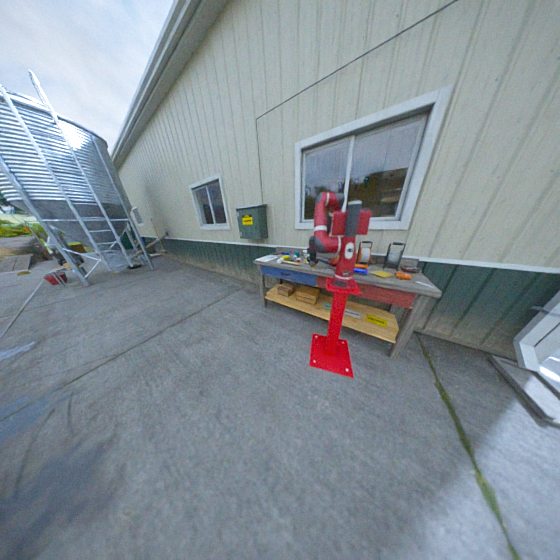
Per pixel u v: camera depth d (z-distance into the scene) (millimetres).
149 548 533
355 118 1225
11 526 575
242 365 1267
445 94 920
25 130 2118
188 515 597
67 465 733
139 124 3125
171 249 5208
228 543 539
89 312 2143
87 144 2787
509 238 999
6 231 19781
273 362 1286
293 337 1563
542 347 1077
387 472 686
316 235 980
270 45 1367
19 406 992
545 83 741
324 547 526
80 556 520
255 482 675
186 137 2552
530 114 796
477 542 518
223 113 1945
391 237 1401
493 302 1160
